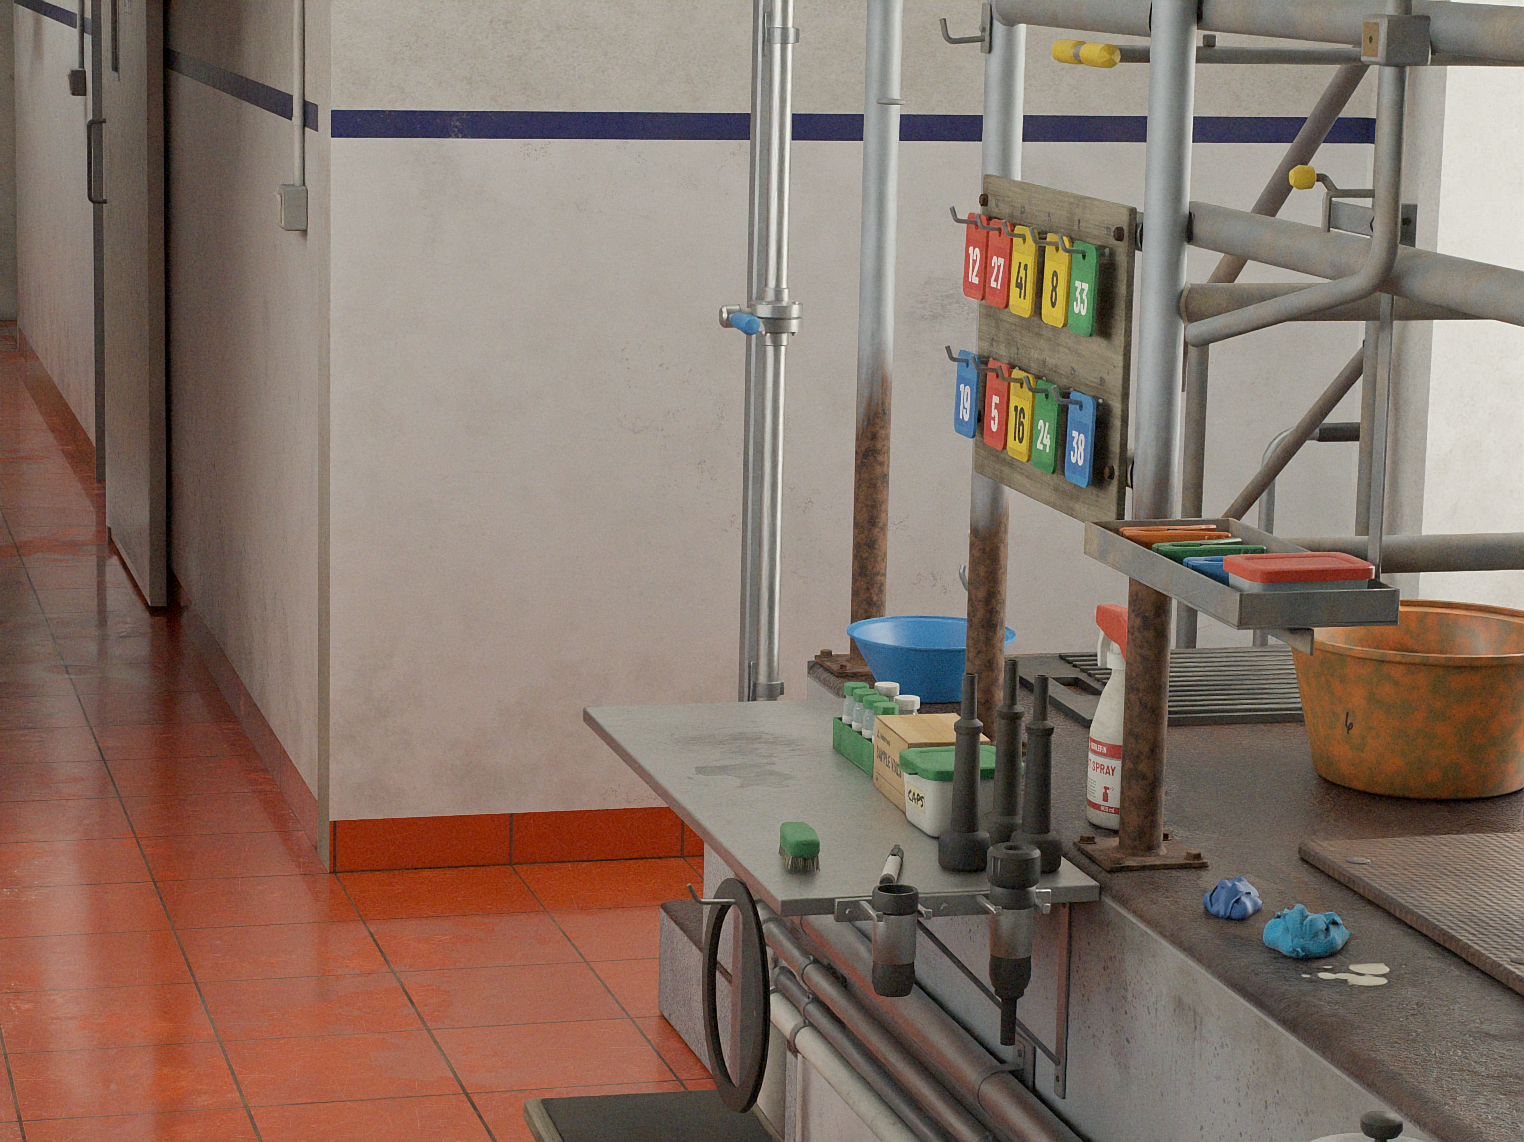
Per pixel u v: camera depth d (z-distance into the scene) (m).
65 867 6.864
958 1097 4.515
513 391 6.794
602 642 6.920
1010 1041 3.963
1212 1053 3.714
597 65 6.730
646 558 6.914
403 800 6.874
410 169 6.674
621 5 6.722
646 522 6.902
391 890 6.753
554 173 6.744
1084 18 4.144
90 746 7.844
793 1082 5.245
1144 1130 3.904
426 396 6.754
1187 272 7.094
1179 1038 3.801
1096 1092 4.043
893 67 4.932
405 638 6.822
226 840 7.086
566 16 6.700
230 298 8.082
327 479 6.766
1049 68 6.952
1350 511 7.264
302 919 6.548
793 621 7.010
